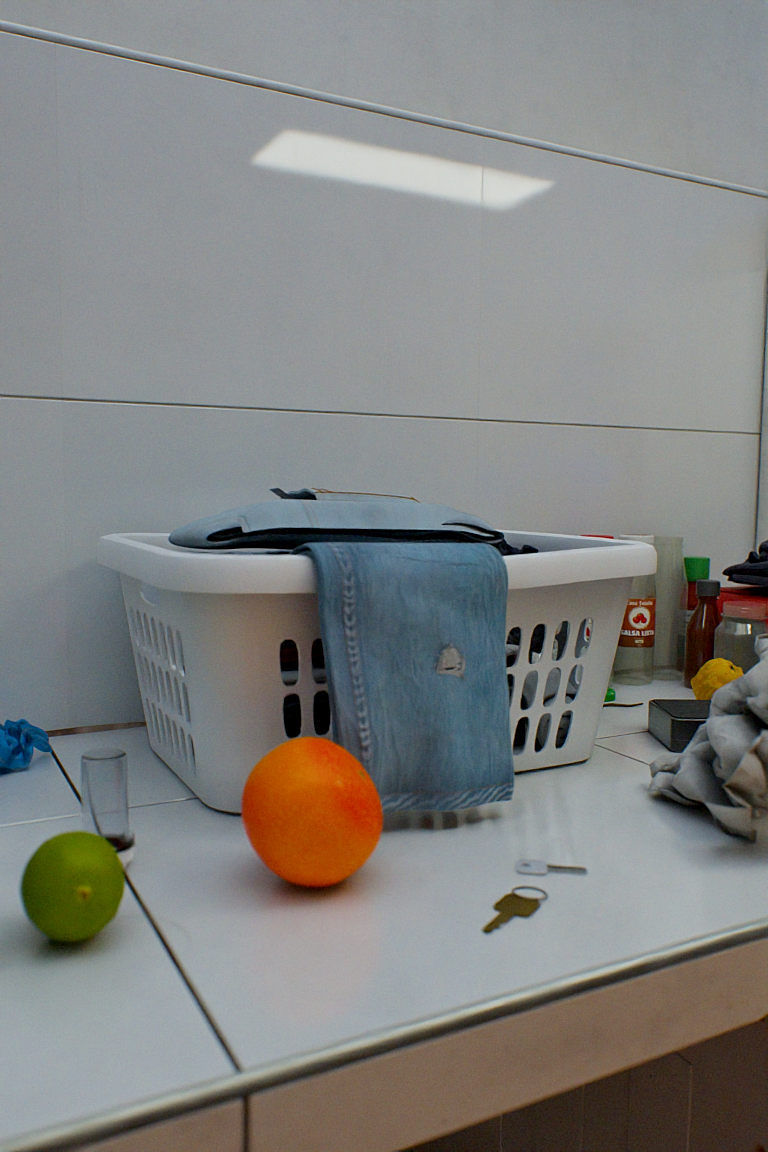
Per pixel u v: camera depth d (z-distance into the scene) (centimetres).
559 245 125.2
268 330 107.5
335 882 62.1
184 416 103.9
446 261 117.4
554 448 127.6
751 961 57.8
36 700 99.2
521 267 122.7
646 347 133.6
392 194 113.2
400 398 116.1
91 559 100.6
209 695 74.0
